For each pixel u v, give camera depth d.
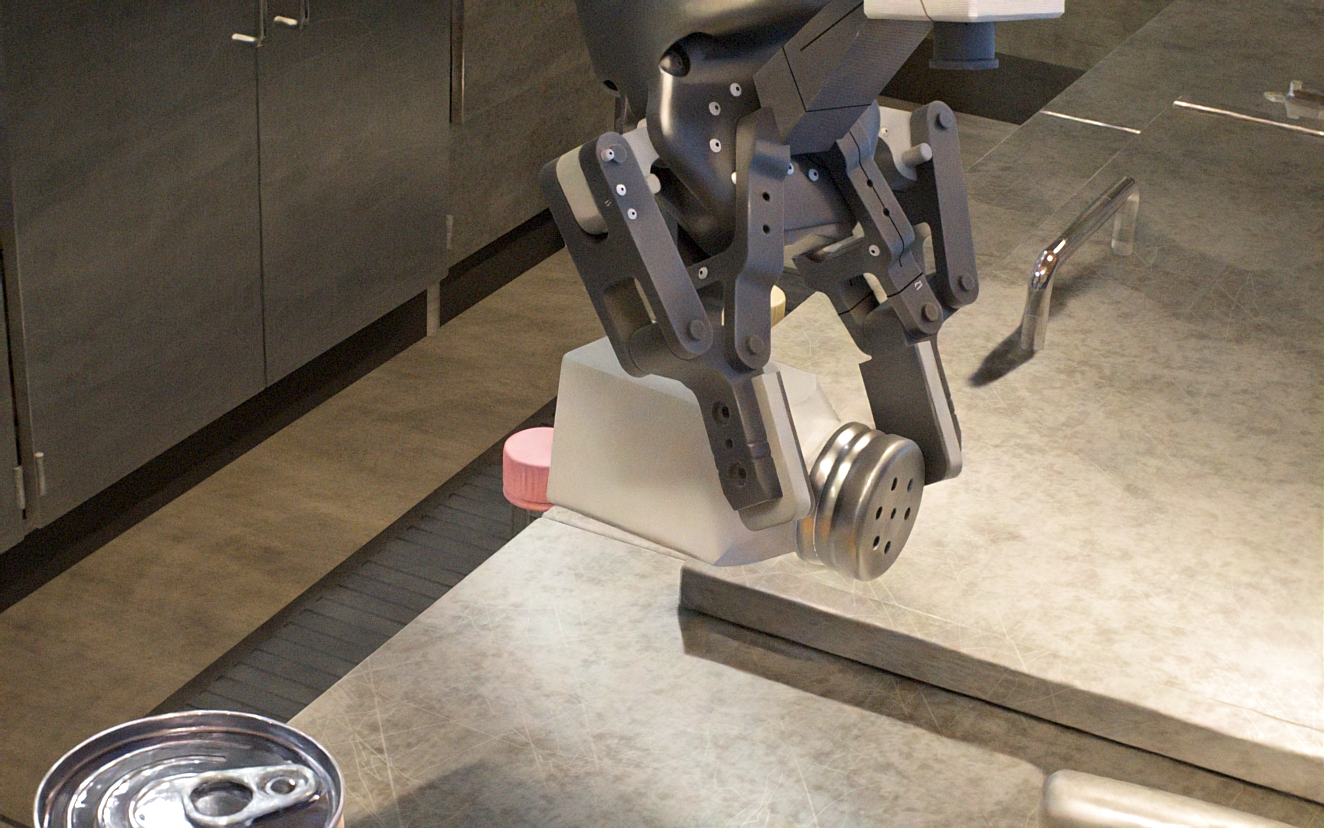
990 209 1.109
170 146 2.362
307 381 2.859
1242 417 0.887
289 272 2.618
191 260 2.445
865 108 0.606
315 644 2.398
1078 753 0.704
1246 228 1.066
